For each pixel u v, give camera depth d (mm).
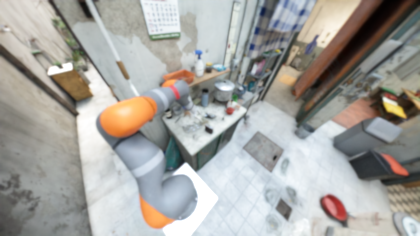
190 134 1062
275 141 2064
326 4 3531
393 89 3276
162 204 394
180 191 439
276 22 298
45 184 915
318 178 1623
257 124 2335
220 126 1160
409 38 947
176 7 680
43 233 705
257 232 1166
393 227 836
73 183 1198
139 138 434
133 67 726
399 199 1438
